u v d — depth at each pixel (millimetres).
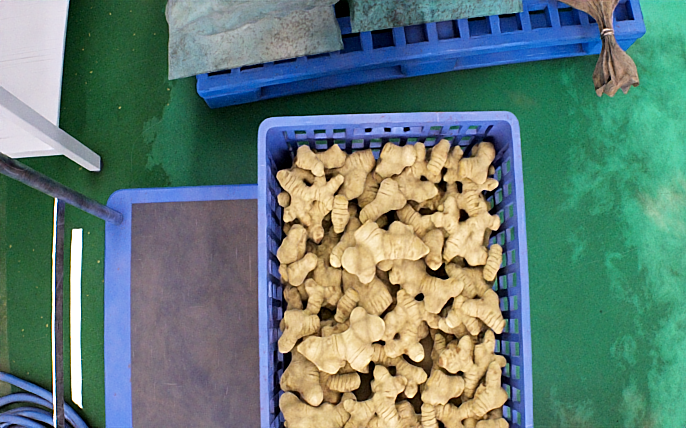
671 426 1451
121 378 1292
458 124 893
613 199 1531
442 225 920
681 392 1462
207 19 1100
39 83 1343
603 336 1485
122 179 1544
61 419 993
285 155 1032
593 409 1461
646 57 1584
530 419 821
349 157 948
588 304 1496
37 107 1335
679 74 1578
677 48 1588
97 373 1478
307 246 954
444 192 953
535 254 1514
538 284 1504
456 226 916
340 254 913
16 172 861
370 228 884
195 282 1318
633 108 1564
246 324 1306
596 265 1509
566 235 1520
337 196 920
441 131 937
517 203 861
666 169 1542
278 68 1423
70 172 1547
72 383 1475
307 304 914
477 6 1318
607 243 1516
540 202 1531
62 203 1046
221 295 1314
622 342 1483
